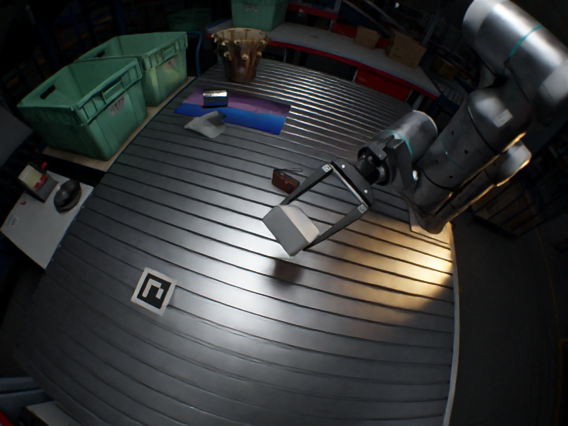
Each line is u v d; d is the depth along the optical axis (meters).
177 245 0.554
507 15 0.095
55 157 0.773
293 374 0.418
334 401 0.386
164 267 0.514
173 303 0.472
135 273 0.494
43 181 0.642
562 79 0.070
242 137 0.782
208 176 0.673
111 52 0.978
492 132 0.191
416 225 0.654
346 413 0.370
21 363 0.288
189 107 0.857
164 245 0.544
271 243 0.581
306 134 0.830
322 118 0.906
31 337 0.338
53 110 0.543
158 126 0.782
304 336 0.466
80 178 0.983
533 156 1.306
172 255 0.533
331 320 0.490
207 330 0.452
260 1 1.187
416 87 1.320
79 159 0.793
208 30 1.358
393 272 0.569
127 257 0.512
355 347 0.458
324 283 0.538
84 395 0.309
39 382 0.283
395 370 0.426
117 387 0.343
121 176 0.649
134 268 0.512
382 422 0.352
